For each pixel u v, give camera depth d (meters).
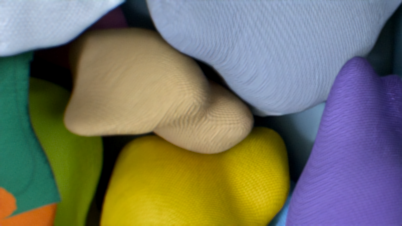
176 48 0.558
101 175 0.683
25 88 0.537
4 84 0.534
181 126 0.569
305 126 0.686
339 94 0.551
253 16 0.554
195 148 0.589
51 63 0.689
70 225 0.586
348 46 0.569
